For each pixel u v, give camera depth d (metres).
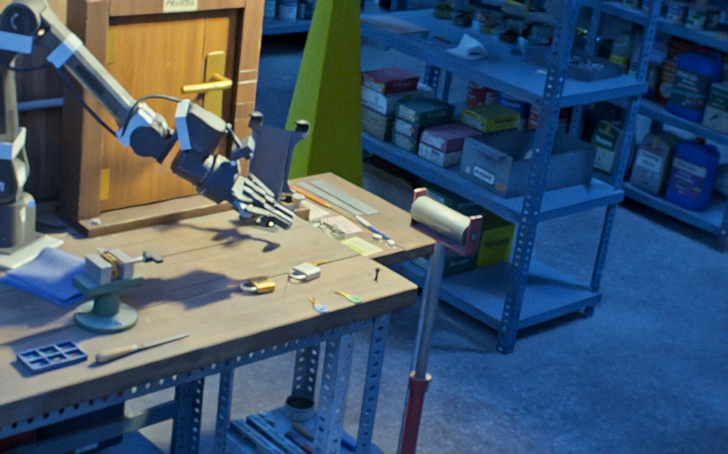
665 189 5.309
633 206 5.431
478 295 4.160
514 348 4.060
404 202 4.322
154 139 2.087
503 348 4.006
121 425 2.767
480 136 4.091
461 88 6.805
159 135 2.084
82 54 2.047
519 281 3.910
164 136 2.111
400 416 3.582
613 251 4.930
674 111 5.134
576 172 4.125
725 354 4.214
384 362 3.864
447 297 4.162
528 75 3.909
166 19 2.264
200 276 2.187
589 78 3.914
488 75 3.856
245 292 2.151
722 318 4.478
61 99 2.327
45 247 2.152
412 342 4.009
